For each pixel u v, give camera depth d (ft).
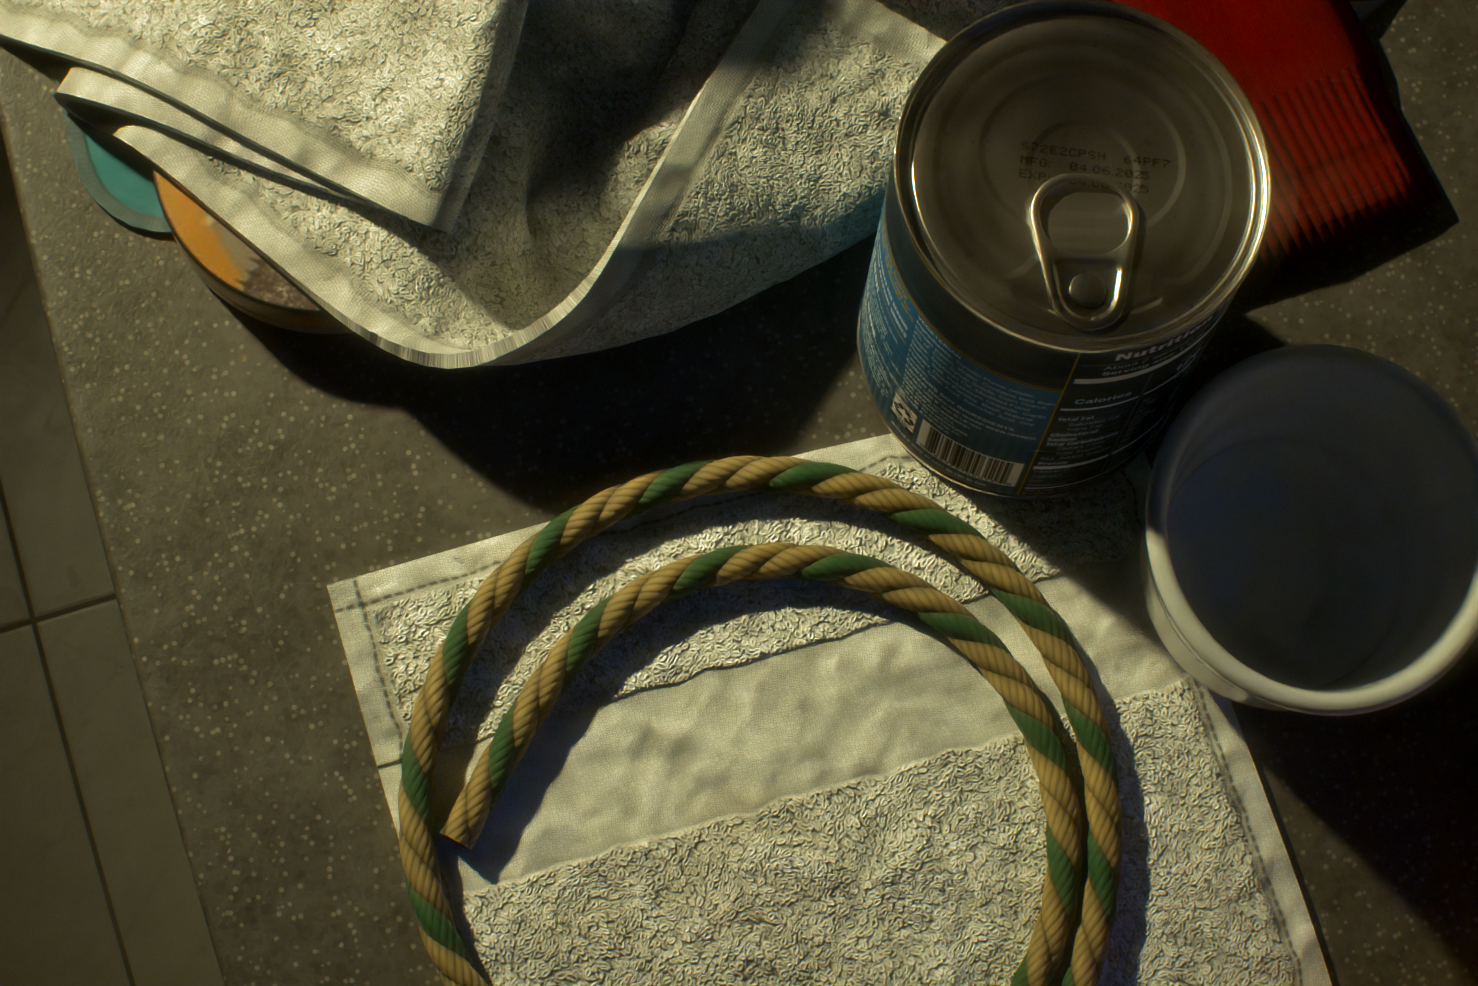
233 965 2.275
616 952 2.280
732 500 2.372
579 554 2.356
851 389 2.412
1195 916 2.306
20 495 5.390
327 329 2.379
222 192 2.337
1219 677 2.199
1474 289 2.458
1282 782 2.348
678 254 2.311
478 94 2.293
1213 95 2.098
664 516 2.367
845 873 2.303
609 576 2.353
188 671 2.331
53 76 2.449
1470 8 2.523
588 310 2.286
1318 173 2.451
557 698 2.311
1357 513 2.353
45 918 5.202
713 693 2.334
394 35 2.325
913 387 2.258
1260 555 2.353
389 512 2.370
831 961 2.286
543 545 2.325
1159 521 2.150
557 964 2.276
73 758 5.276
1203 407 2.175
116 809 5.257
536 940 2.280
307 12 2.345
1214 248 2.060
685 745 2.322
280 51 2.340
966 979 2.287
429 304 2.327
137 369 2.389
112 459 2.370
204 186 2.337
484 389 2.398
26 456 5.409
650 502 2.342
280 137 2.326
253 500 2.367
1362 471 2.321
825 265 2.436
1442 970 2.315
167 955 5.197
